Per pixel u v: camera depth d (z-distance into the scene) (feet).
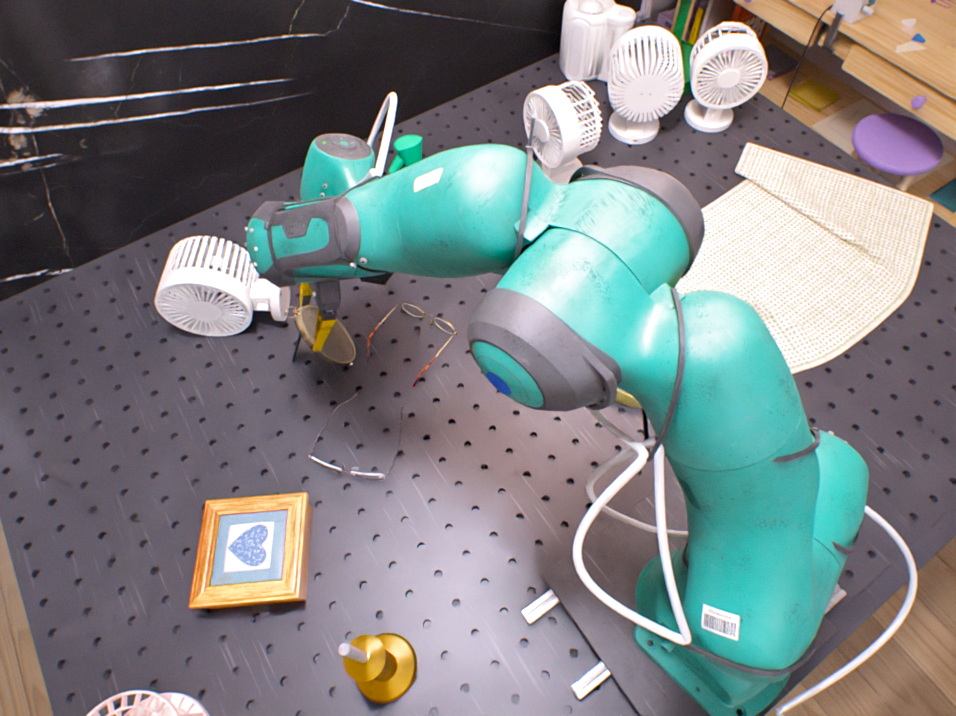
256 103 3.949
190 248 3.614
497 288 1.426
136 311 3.860
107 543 3.117
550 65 5.086
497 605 2.936
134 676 2.804
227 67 3.680
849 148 7.508
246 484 3.266
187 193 4.126
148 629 2.906
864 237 4.064
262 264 2.273
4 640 5.372
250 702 2.776
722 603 1.680
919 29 5.709
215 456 3.350
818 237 4.072
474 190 1.459
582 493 3.212
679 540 2.995
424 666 2.806
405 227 1.673
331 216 1.847
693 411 1.359
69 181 3.627
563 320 1.343
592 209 1.466
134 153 3.729
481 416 3.449
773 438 1.393
